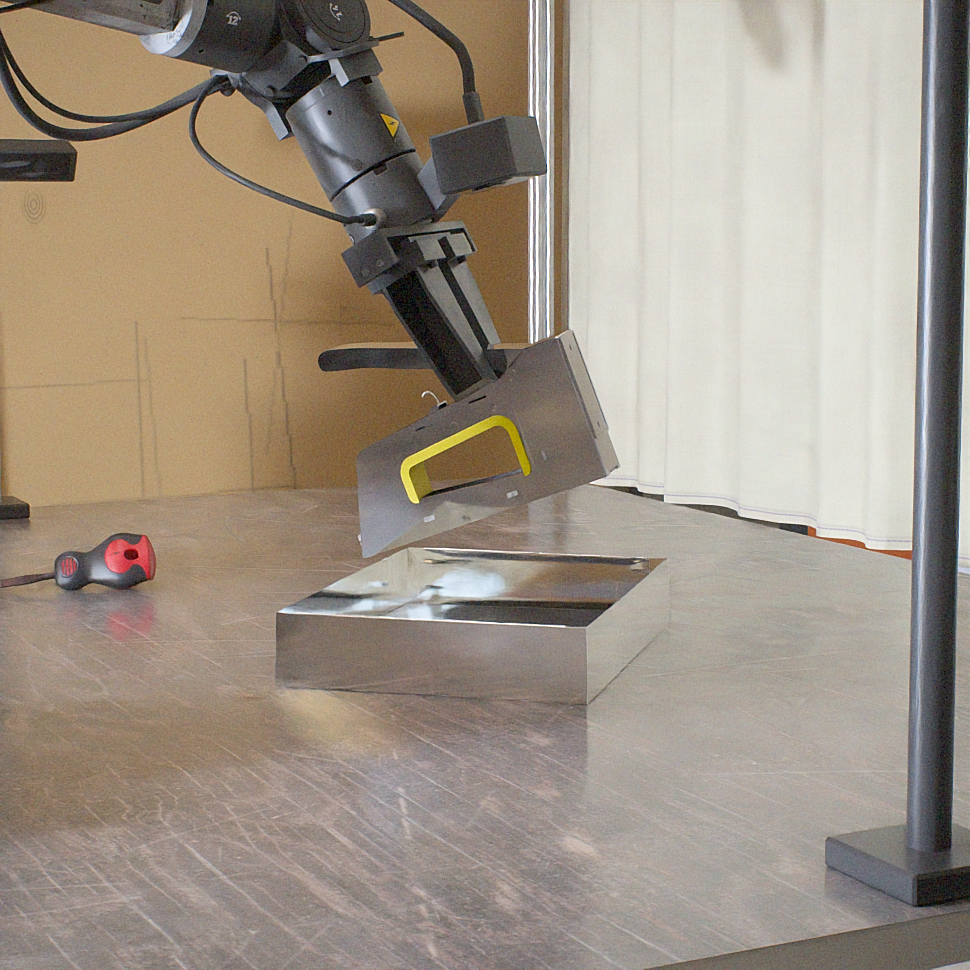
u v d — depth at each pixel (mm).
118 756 1040
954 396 819
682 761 1027
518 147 1183
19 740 1072
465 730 1090
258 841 898
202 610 1420
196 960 756
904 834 862
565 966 749
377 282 1193
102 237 2230
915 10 1616
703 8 1879
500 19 2444
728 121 1867
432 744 1061
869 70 1662
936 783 835
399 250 1186
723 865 864
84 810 946
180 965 751
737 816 933
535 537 1734
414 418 2410
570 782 990
